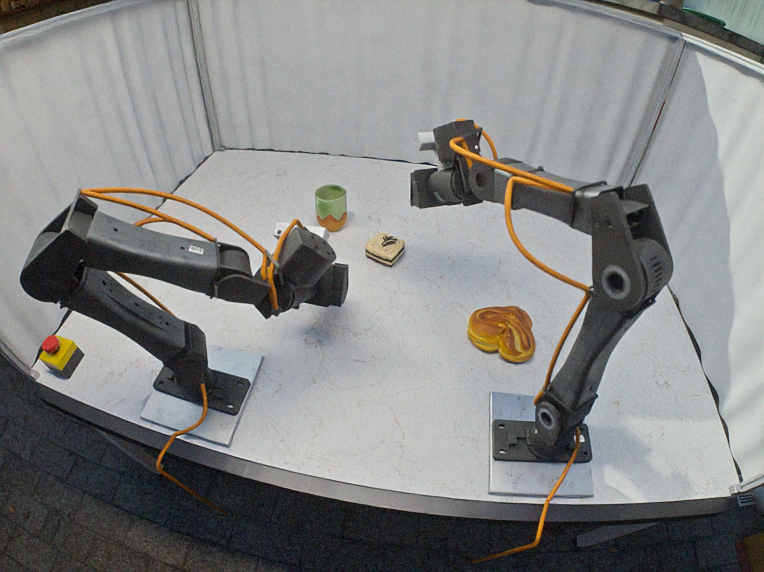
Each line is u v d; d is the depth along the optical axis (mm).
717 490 496
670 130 915
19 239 609
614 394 668
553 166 1219
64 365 630
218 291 478
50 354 624
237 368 689
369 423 635
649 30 814
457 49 1013
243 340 751
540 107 1076
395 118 1207
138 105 909
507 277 905
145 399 636
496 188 497
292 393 671
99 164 804
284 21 1018
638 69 906
